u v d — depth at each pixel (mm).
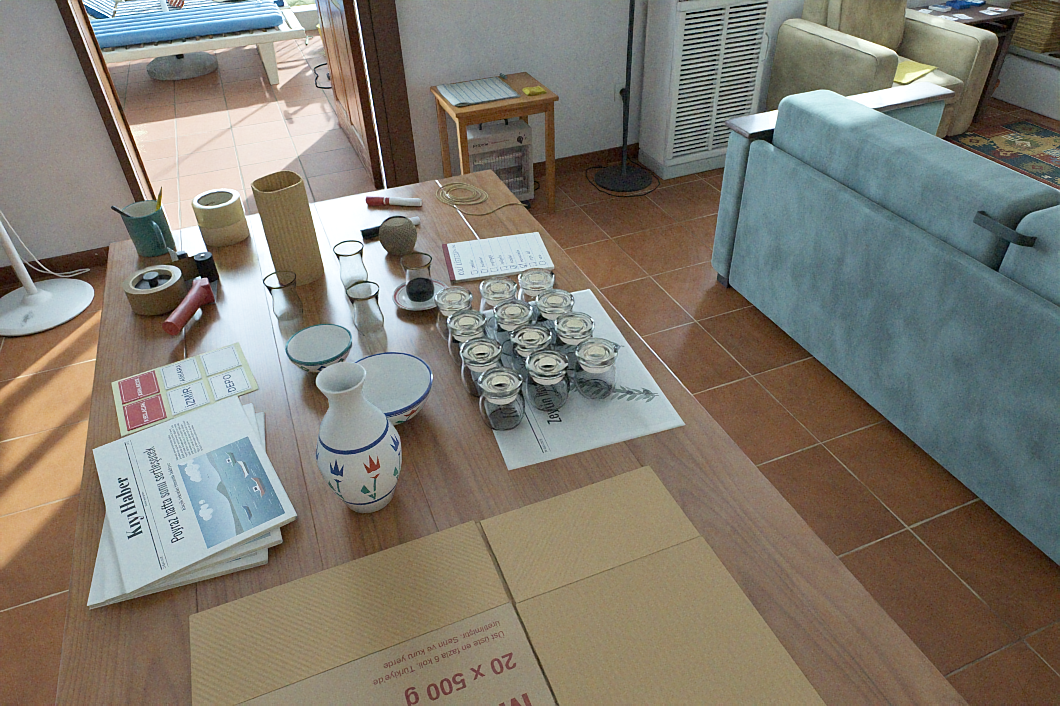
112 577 895
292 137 4080
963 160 1841
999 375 1703
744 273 2555
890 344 1998
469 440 1088
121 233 2983
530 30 3155
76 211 2871
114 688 799
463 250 1522
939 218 1824
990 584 1713
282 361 1253
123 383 1214
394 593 870
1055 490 1643
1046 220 1595
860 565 1765
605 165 3658
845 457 2046
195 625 844
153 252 1543
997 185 1725
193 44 4530
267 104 4529
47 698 1561
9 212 2784
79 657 830
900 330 1951
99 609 878
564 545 919
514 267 1462
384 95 3024
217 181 3641
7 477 2079
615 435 1087
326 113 4371
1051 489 1652
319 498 1006
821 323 2242
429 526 963
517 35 3146
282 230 1371
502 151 3211
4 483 2060
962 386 1809
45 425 2248
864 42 3155
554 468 1038
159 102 4619
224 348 1283
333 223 1649
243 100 4602
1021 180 1743
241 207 1579
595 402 1146
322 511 988
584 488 994
